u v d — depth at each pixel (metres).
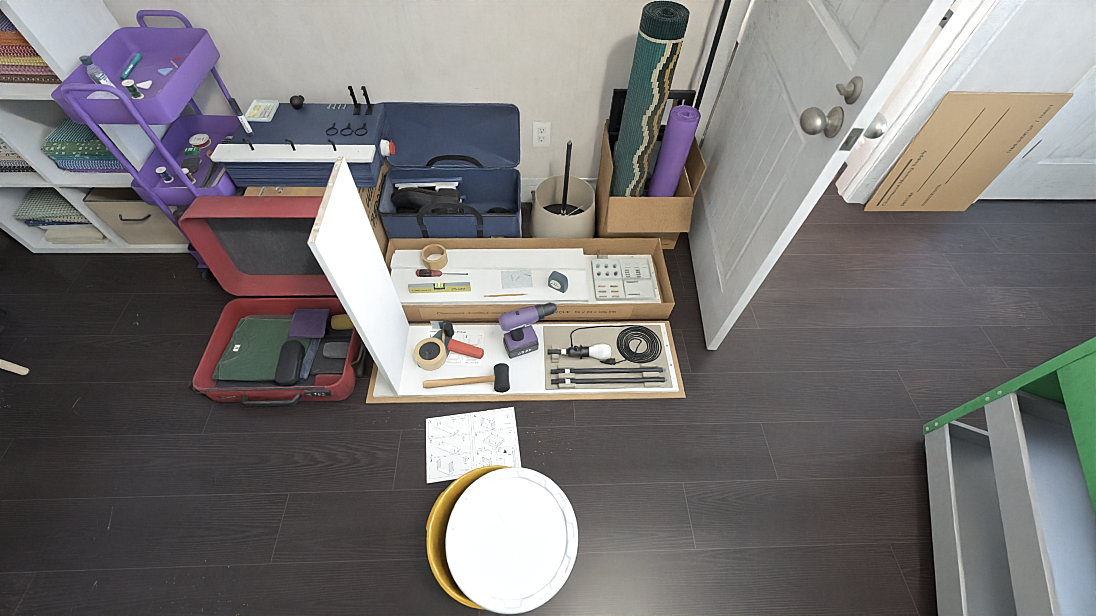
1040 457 1.239
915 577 1.349
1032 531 1.065
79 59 1.361
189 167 1.668
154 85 1.426
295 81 1.688
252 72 1.656
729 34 1.592
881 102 0.926
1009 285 1.996
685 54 1.656
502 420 1.574
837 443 1.570
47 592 1.257
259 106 1.644
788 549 1.380
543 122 1.854
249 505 1.397
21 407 1.544
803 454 1.545
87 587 1.266
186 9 1.484
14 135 1.508
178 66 1.491
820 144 1.082
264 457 1.479
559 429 1.565
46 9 1.268
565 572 1.054
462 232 1.910
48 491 1.400
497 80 1.711
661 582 1.320
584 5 1.514
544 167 2.042
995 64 1.726
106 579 1.278
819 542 1.393
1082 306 1.944
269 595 1.270
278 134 1.574
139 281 1.852
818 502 1.459
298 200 1.495
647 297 1.829
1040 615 0.987
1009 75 1.763
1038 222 2.229
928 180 2.100
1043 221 2.234
